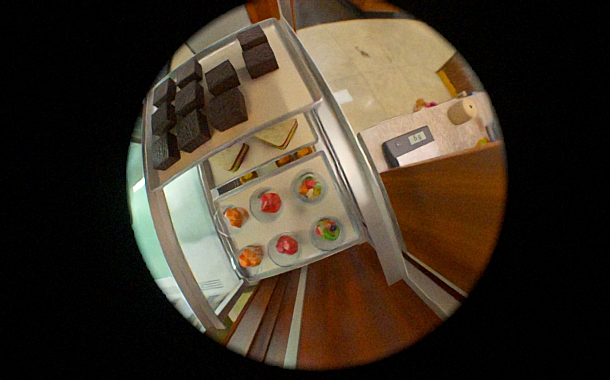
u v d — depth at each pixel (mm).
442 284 186
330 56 1310
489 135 315
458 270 137
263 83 202
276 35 211
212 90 178
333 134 198
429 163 153
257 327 240
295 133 380
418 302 182
